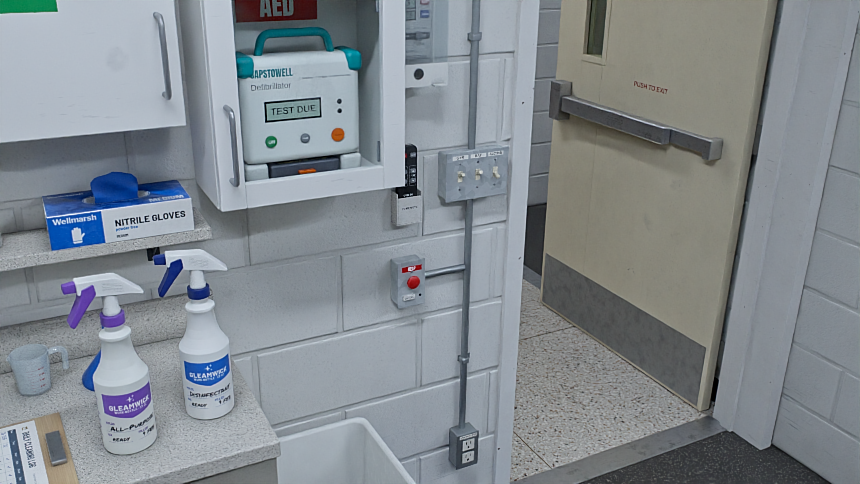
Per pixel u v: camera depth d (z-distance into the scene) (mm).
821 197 2497
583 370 3306
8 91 1236
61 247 1379
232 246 1664
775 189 2578
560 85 3359
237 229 1656
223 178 1398
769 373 2730
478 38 1737
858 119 2364
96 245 1406
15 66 1228
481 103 1825
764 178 2599
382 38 1448
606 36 3141
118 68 1297
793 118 2484
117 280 1220
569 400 3098
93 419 1385
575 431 2910
